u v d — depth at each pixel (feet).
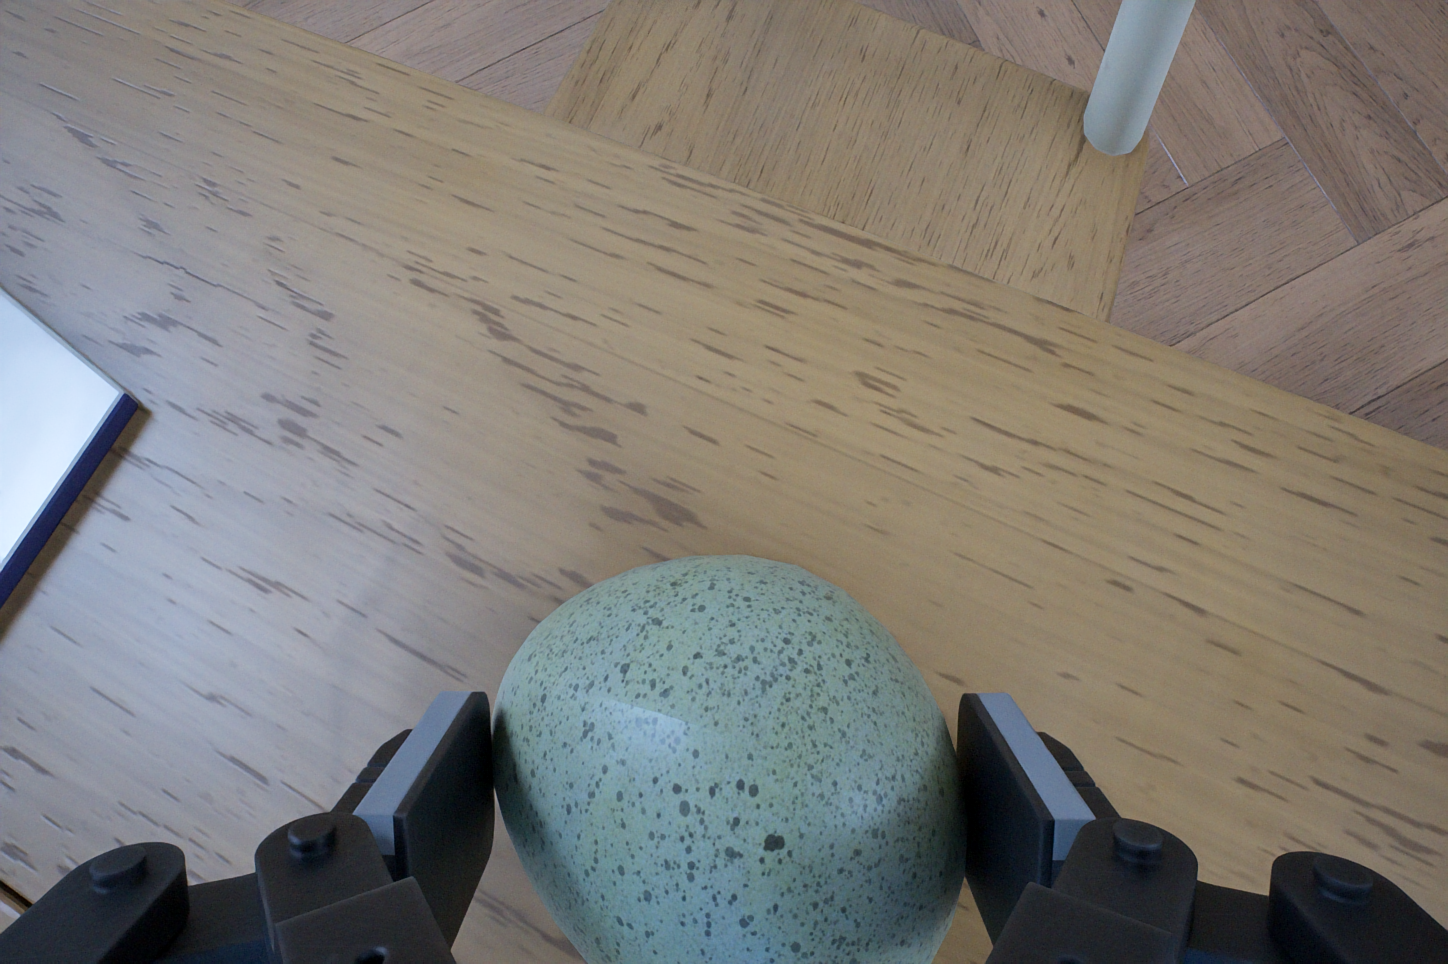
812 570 0.596
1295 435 0.591
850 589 0.589
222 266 0.727
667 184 0.706
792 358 0.647
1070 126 1.852
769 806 0.363
